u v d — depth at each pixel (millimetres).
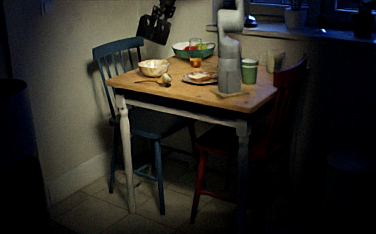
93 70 2530
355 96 2116
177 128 2275
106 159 2736
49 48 2237
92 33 2468
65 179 2477
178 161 2892
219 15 1690
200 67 2222
